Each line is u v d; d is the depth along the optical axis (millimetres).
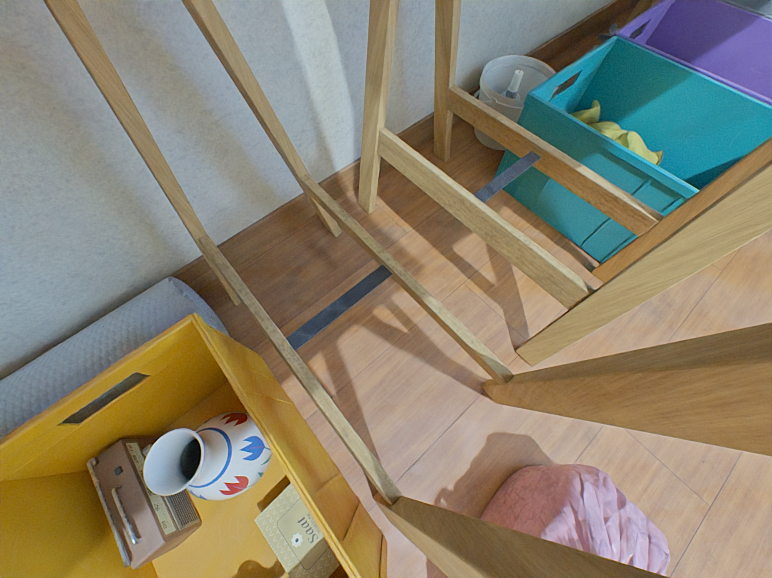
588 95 792
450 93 654
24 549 360
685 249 324
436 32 573
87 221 464
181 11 376
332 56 543
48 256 462
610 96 757
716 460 543
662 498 520
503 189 806
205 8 308
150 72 395
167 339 402
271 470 537
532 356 593
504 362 621
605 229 652
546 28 932
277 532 458
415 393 597
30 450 381
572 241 740
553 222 745
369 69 525
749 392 101
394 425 573
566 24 993
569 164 550
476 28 733
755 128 606
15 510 378
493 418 576
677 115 683
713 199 412
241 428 450
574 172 552
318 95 577
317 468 430
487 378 608
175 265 625
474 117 649
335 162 727
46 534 389
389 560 489
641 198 562
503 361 622
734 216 284
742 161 362
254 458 446
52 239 450
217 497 424
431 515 207
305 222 778
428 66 714
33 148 372
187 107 449
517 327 652
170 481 363
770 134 595
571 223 708
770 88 765
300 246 747
